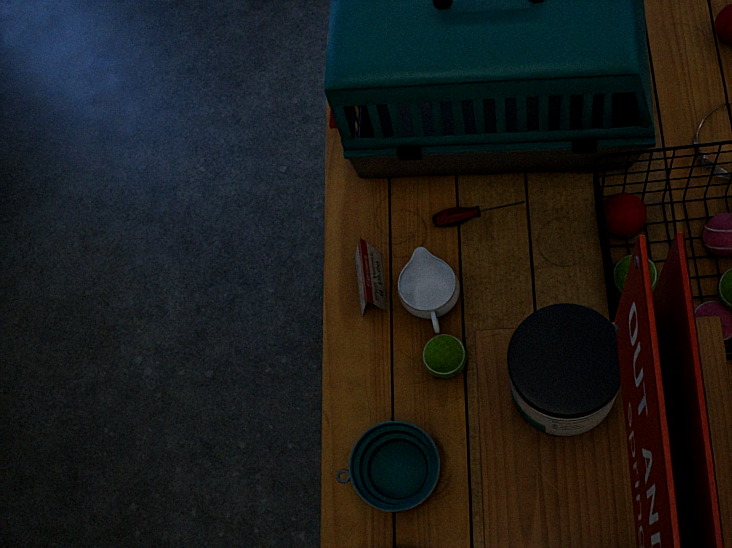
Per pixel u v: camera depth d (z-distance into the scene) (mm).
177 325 2114
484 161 1375
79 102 2400
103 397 2085
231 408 2017
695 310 1249
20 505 2029
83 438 2058
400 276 1335
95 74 2424
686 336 470
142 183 2271
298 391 2001
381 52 1213
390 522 1279
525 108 1225
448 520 1264
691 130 1401
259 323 2076
